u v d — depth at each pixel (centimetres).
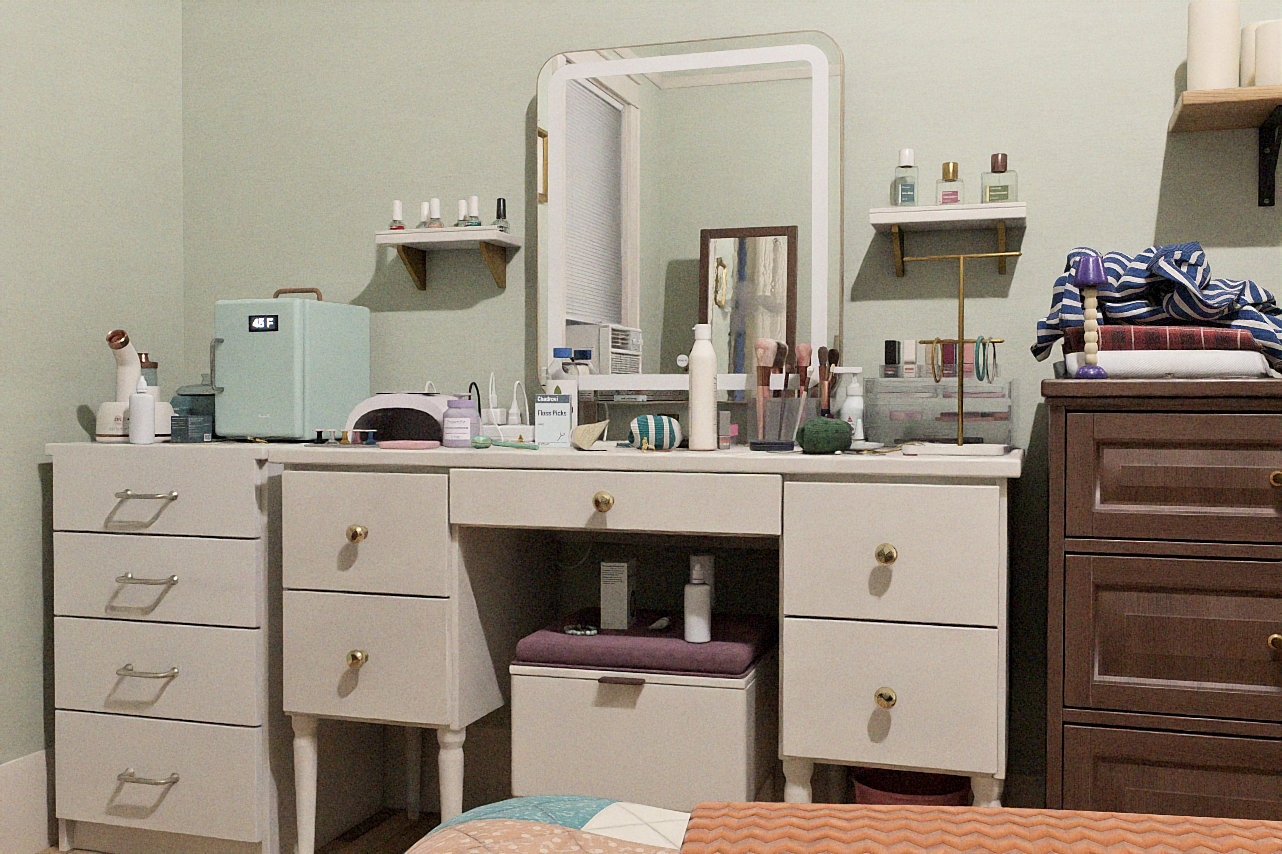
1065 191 214.2
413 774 246.9
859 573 178.3
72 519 224.8
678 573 236.5
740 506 183.4
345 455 203.1
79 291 239.8
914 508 175.8
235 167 264.2
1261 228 205.2
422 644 199.6
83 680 224.8
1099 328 175.6
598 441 221.8
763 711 202.6
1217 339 170.3
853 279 225.5
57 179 234.2
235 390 230.2
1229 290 179.4
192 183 267.6
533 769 196.9
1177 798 165.8
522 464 193.7
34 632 229.7
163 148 262.3
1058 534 169.7
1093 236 213.0
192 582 217.3
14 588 225.2
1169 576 165.4
